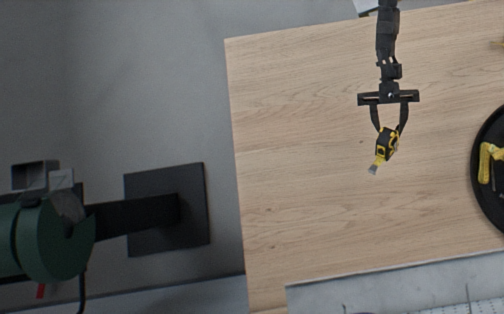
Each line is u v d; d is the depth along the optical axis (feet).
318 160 5.031
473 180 4.918
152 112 8.073
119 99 8.108
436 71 5.165
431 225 4.927
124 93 8.123
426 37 5.221
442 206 4.955
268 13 8.317
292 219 4.943
